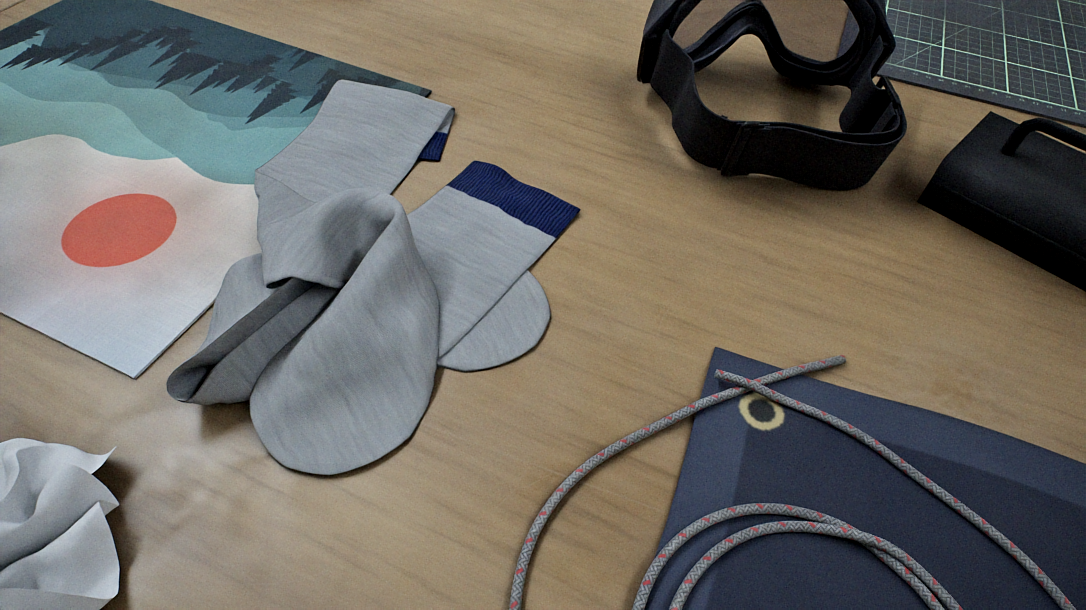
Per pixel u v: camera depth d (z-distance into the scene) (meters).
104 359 0.338
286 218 0.393
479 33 0.561
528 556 0.284
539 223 0.416
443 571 0.283
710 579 0.284
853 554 0.295
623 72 0.534
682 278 0.396
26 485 0.284
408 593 0.276
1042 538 0.303
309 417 0.319
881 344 0.372
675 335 0.369
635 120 0.494
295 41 0.539
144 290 0.368
